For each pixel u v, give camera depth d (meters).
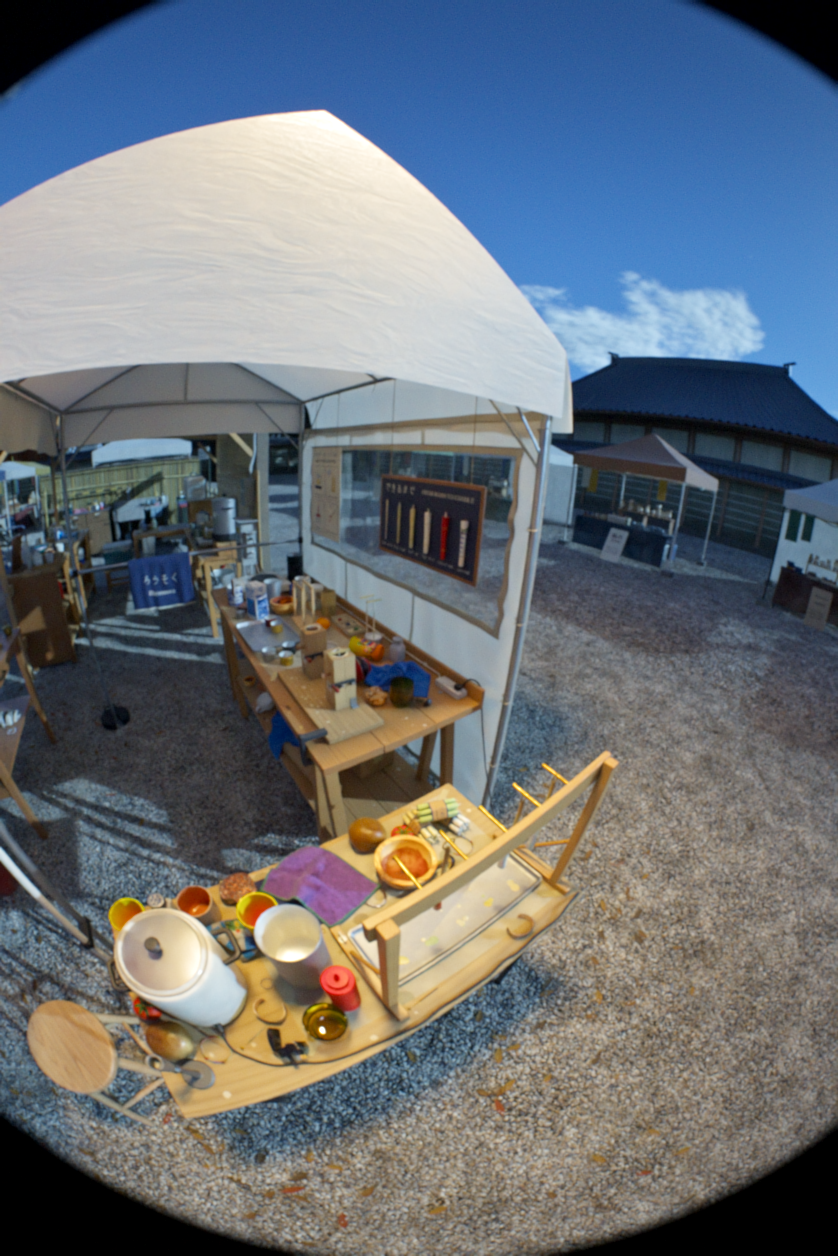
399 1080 0.610
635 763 2.093
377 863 0.757
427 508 1.463
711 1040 0.550
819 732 2.151
